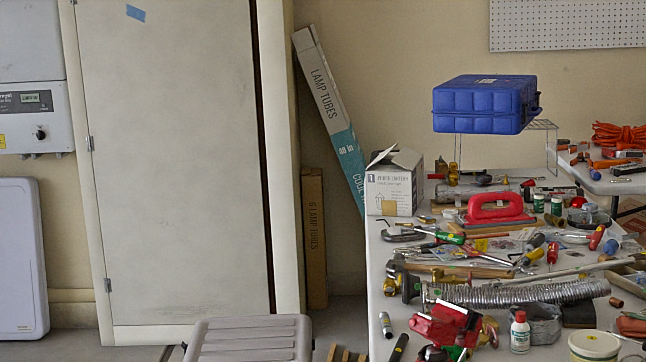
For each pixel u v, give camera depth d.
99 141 3.103
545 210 2.465
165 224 3.181
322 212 3.488
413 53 3.463
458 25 3.425
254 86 3.027
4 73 3.119
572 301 1.667
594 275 1.761
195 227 3.179
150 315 3.287
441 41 3.445
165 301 3.268
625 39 3.388
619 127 3.346
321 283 3.573
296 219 3.232
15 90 3.135
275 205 3.143
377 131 3.558
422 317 1.333
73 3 2.962
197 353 2.410
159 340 3.315
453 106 2.721
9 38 3.082
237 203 3.147
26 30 3.071
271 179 3.116
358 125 3.555
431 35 3.440
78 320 3.521
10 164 3.382
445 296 1.704
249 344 2.444
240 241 3.187
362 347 3.218
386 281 1.865
